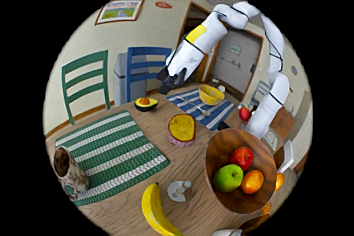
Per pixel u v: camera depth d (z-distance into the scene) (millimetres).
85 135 255
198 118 460
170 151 312
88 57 431
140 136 324
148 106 392
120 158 249
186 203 199
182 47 263
